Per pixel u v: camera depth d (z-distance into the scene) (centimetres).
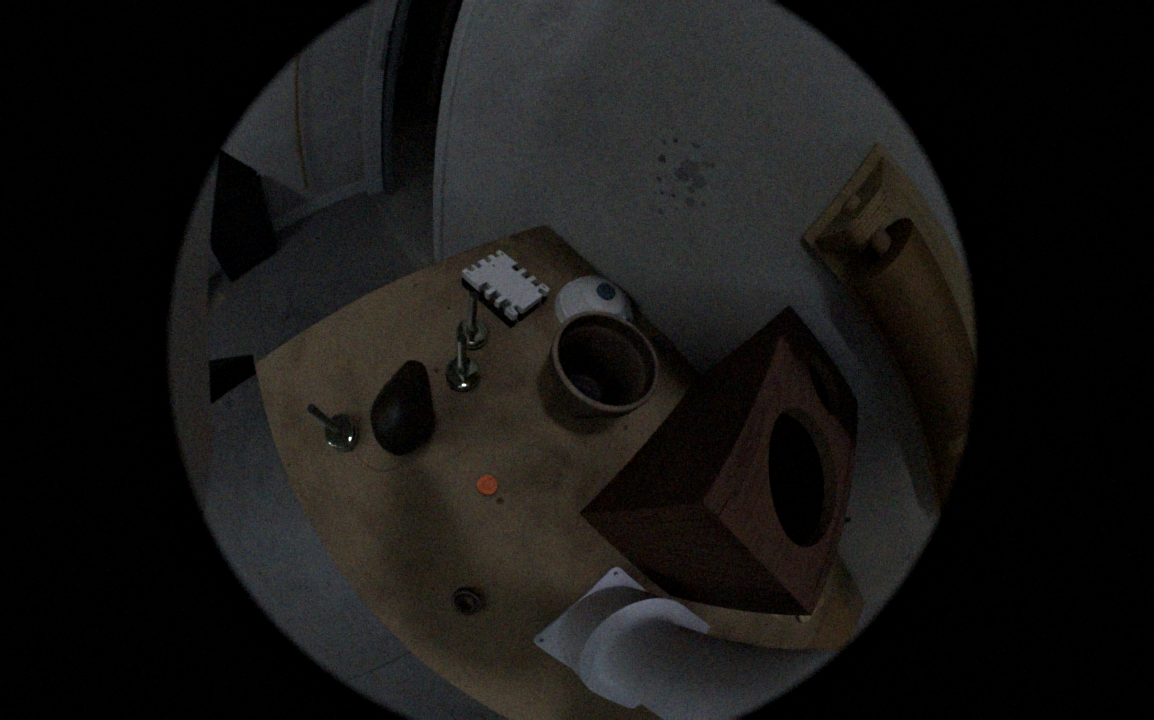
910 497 18.9
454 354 34.2
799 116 16.9
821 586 10.8
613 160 37.0
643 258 43.0
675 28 18.1
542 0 22.7
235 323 77.4
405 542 21.6
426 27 182.4
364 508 21.8
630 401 29.3
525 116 42.0
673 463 21.2
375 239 132.3
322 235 121.9
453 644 16.8
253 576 32.4
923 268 8.9
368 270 121.2
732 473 14.1
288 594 38.6
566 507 28.9
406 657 46.1
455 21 203.3
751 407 17.4
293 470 20.0
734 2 10.5
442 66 247.6
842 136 14.5
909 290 10.4
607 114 32.8
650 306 46.7
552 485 29.8
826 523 14.7
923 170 7.9
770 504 13.9
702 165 28.9
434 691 39.6
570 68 30.8
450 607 19.3
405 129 218.6
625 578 25.4
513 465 29.7
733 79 19.1
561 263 48.5
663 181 33.9
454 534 23.9
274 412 21.8
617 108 31.3
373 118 105.9
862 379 24.7
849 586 28.5
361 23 45.5
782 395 19.4
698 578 17.8
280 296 95.7
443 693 40.2
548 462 31.1
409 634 15.8
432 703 34.9
